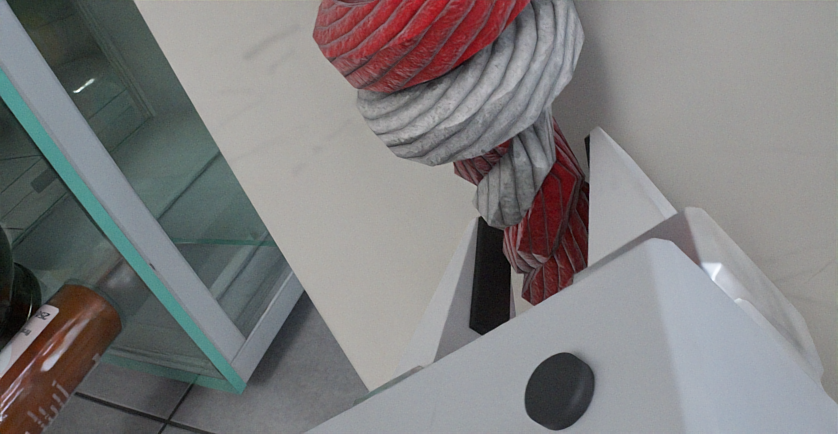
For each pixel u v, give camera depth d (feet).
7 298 0.988
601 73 0.364
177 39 0.470
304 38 0.426
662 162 0.393
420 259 0.558
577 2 0.338
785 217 0.385
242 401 1.300
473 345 0.191
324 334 1.391
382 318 0.655
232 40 0.451
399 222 0.532
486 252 0.402
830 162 0.344
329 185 0.530
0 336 1.050
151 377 1.453
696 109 0.357
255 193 0.577
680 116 0.364
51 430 1.404
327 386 1.263
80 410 1.433
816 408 0.171
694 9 0.315
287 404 1.255
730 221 0.405
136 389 1.434
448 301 0.362
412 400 0.201
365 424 0.217
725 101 0.346
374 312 0.652
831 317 0.429
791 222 0.386
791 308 0.234
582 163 0.418
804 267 0.407
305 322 1.444
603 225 0.275
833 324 0.433
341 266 0.612
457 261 0.399
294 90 0.465
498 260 0.407
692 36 0.326
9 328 1.070
